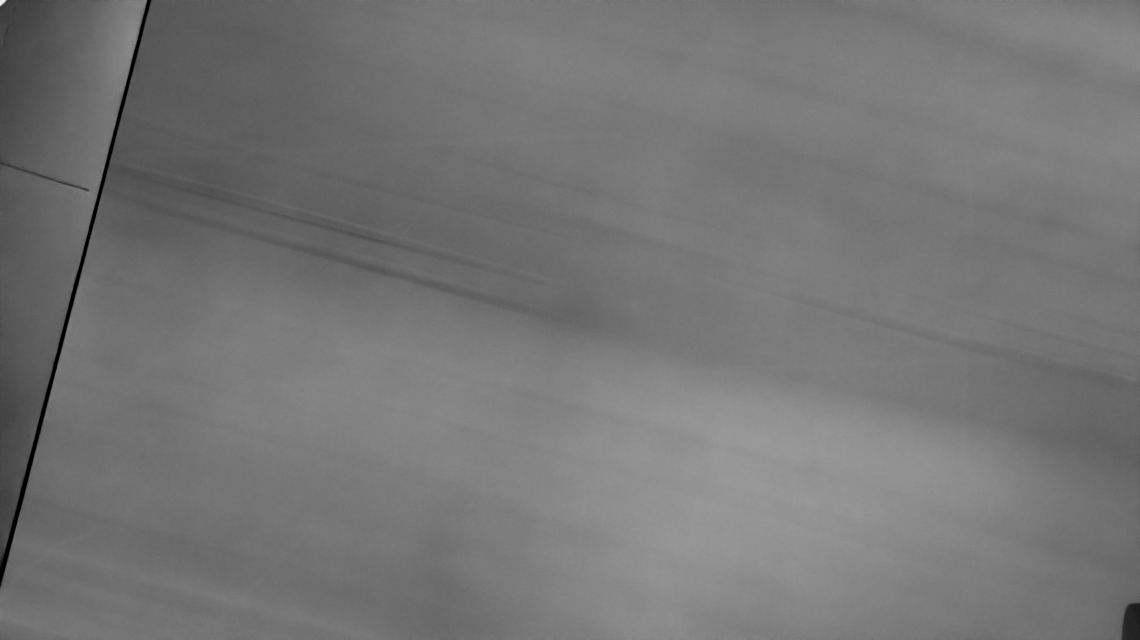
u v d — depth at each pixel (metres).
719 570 0.152
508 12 0.149
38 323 0.117
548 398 0.151
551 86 0.149
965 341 0.150
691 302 0.150
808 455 0.151
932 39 0.149
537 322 0.150
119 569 0.152
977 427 0.151
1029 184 0.149
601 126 0.149
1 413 0.117
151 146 0.150
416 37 0.149
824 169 0.149
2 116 0.120
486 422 0.151
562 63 0.149
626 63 0.149
